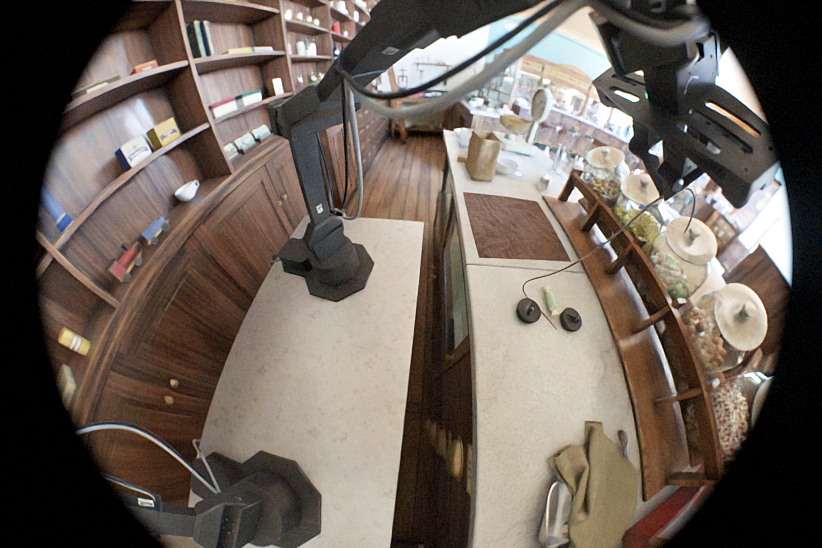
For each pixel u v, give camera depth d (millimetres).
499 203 561
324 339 423
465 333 741
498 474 169
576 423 199
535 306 326
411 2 58
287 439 269
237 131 818
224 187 646
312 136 258
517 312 327
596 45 2889
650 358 231
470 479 205
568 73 3883
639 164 3520
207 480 124
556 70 3944
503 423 216
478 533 114
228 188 642
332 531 159
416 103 3448
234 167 745
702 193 1552
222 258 664
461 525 170
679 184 65
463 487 221
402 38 84
